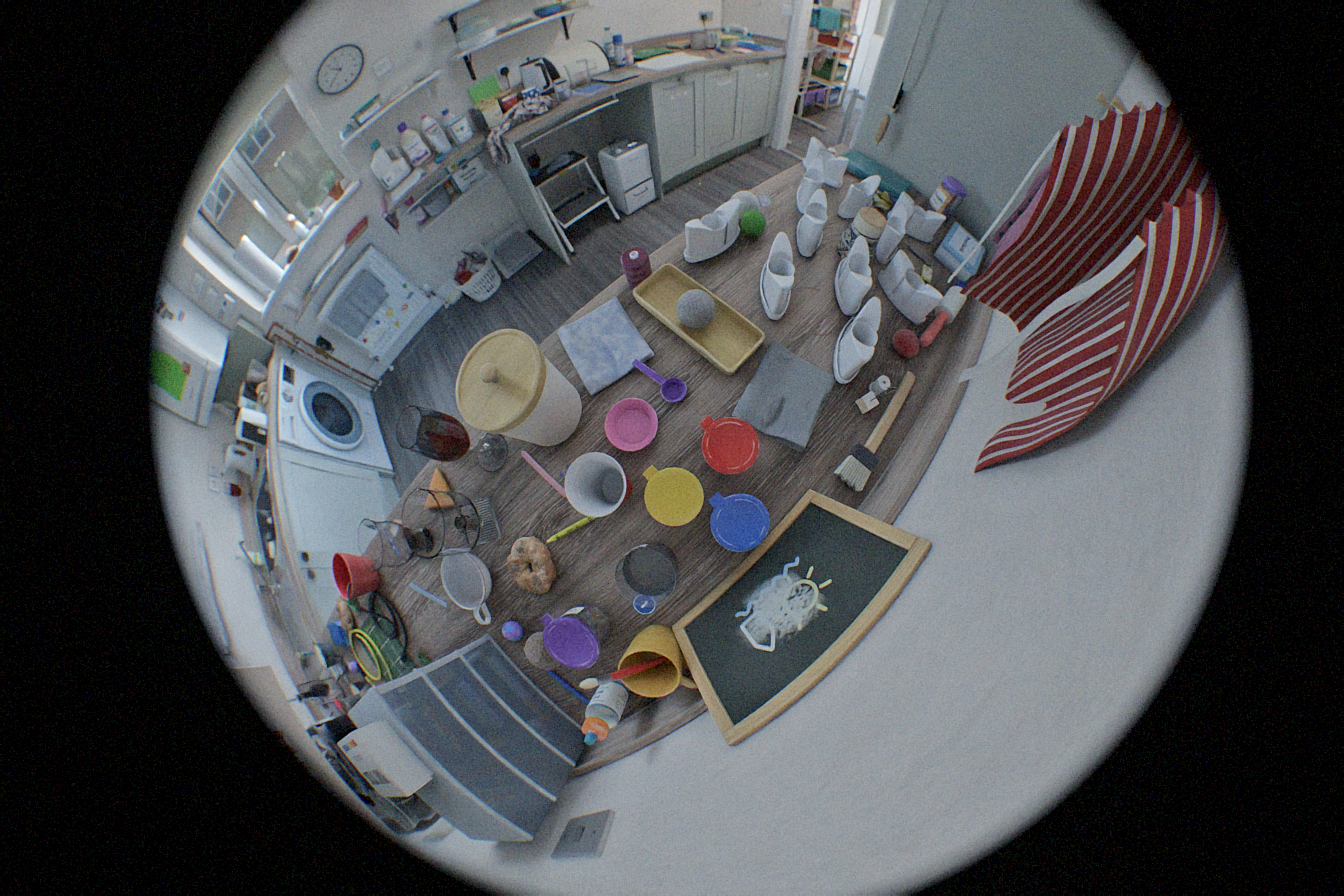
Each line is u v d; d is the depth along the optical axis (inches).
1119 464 3.05
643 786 6.10
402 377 59.24
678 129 58.90
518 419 13.04
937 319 20.67
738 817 3.09
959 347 20.06
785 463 18.56
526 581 14.95
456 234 57.07
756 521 14.93
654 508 15.18
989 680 3.00
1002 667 2.99
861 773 3.02
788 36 47.72
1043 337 9.83
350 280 36.86
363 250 37.33
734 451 16.14
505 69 34.21
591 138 65.69
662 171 66.49
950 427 15.44
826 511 15.54
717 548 16.92
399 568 15.07
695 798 4.59
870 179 23.53
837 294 22.06
